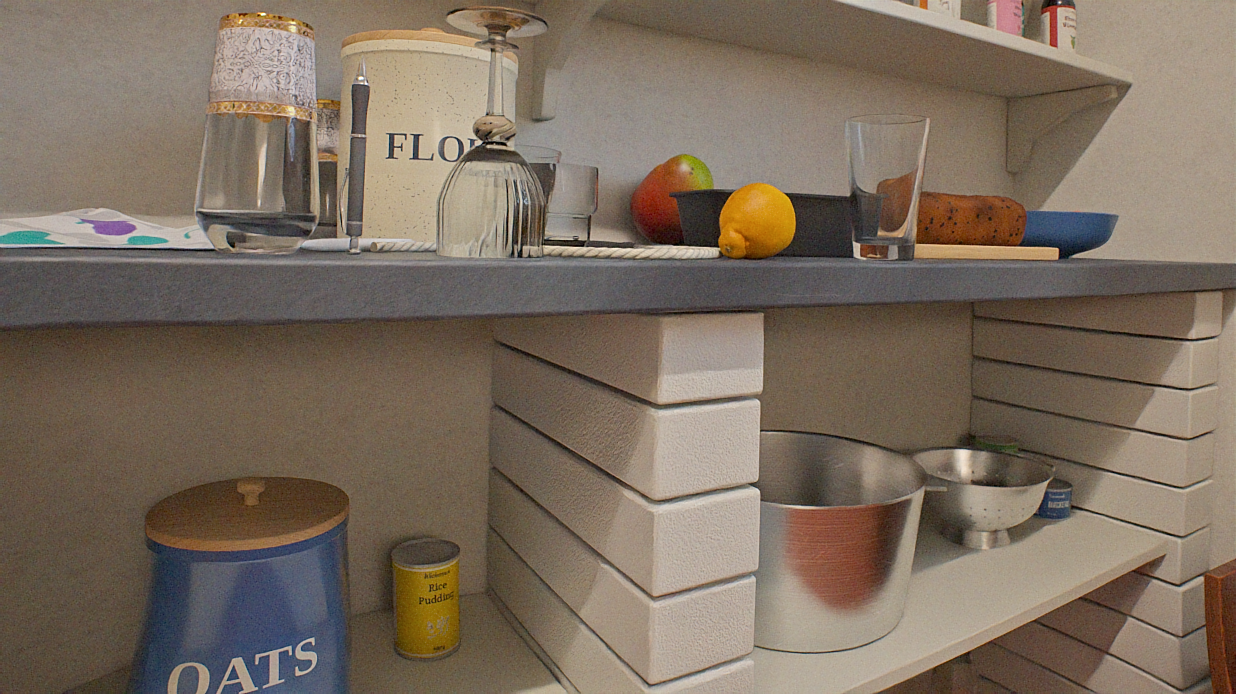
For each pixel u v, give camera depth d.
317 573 0.618
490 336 0.965
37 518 0.716
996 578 1.020
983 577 1.024
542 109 0.965
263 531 0.592
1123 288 0.942
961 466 1.278
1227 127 1.205
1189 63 1.259
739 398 0.673
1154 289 0.989
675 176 0.987
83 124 0.730
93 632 0.741
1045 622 1.310
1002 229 1.028
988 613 0.917
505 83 0.746
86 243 0.481
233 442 0.806
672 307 0.582
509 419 0.902
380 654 0.783
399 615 0.783
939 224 0.993
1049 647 1.299
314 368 0.854
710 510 0.638
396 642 0.789
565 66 1.019
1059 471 1.312
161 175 0.769
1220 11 1.215
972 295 0.776
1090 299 1.279
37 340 0.712
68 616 0.731
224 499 0.652
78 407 0.728
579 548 0.728
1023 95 1.498
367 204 0.687
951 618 0.907
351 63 0.704
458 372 0.943
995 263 0.804
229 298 0.422
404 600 0.780
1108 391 1.244
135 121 0.755
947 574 1.037
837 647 0.827
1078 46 1.441
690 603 0.631
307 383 0.850
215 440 0.796
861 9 0.976
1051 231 1.162
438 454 0.930
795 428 1.240
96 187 0.736
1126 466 1.208
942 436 1.436
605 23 1.052
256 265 0.430
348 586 0.670
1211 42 1.227
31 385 0.710
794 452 1.117
